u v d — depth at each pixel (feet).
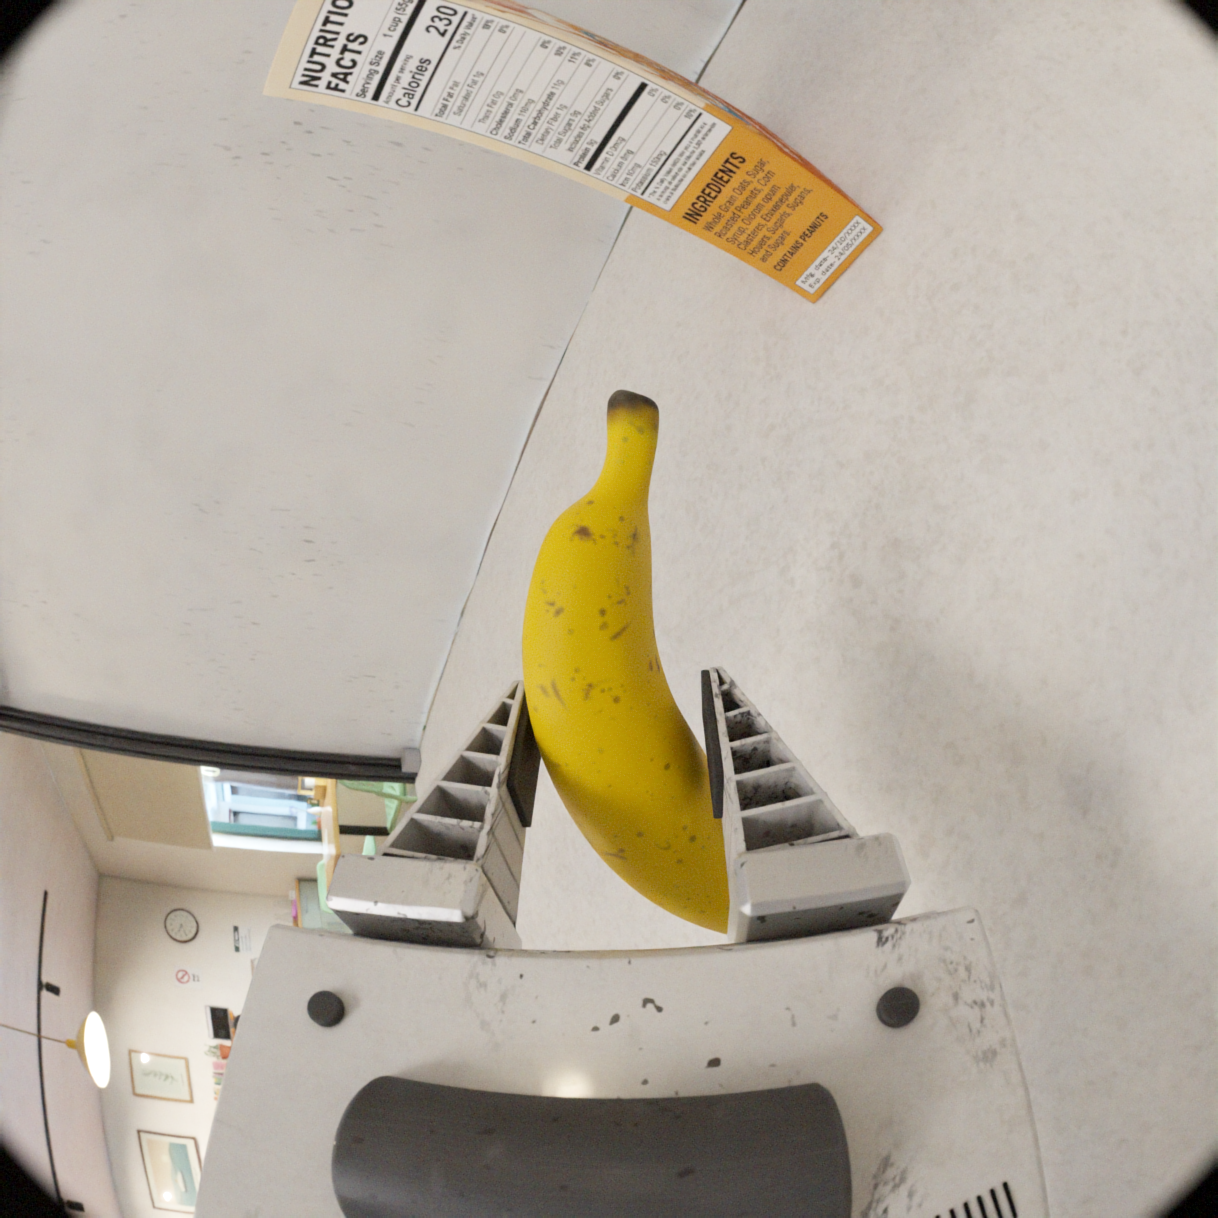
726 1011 0.220
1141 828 0.447
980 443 0.705
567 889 1.503
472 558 2.427
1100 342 0.537
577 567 0.391
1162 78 0.328
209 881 13.019
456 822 0.344
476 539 2.392
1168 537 0.467
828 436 0.955
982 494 0.700
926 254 0.780
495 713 0.439
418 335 1.796
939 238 0.755
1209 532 0.419
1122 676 0.506
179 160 1.088
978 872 0.620
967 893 0.625
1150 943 0.391
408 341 1.799
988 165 0.654
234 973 11.769
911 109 0.775
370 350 1.777
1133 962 0.401
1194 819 0.391
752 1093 0.177
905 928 0.237
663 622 1.300
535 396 2.103
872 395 0.878
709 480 1.224
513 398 2.081
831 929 0.279
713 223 0.835
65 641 1.868
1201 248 0.378
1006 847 0.596
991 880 0.601
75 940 8.500
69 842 9.436
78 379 1.348
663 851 0.416
